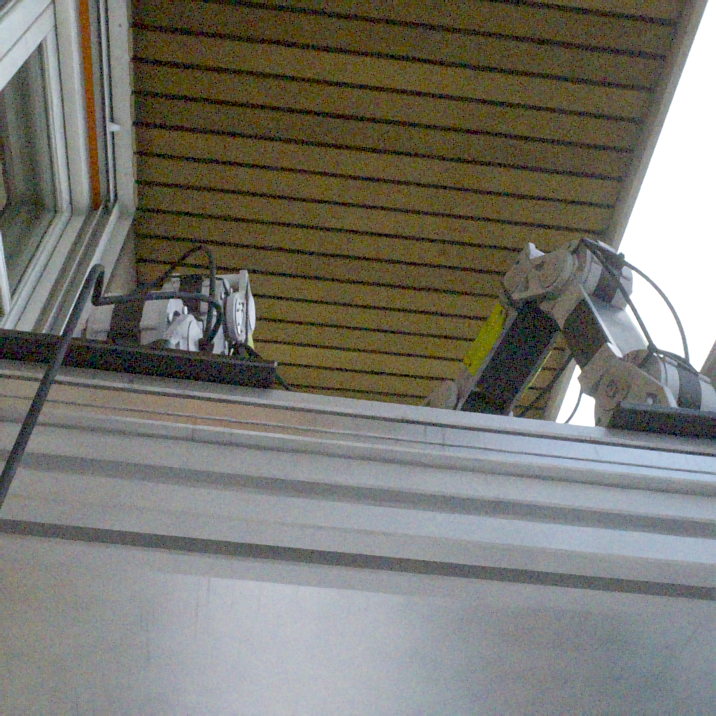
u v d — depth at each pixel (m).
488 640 0.567
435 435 0.468
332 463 0.456
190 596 0.538
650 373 0.664
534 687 0.603
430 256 2.378
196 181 2.237
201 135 2.158
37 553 0.435
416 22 1.987
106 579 0.527
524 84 2.075
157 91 2.088
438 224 2.316
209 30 1.997
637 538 0.447
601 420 0.678
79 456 0.435
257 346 2.574
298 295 2.460
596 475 0.470
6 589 0.534
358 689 0.604
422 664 0.585
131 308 0.625
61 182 2.104
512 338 0.917
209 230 2.328
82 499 0.413
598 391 0.694
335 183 2.241
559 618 0.552
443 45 2.018
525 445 0.472
